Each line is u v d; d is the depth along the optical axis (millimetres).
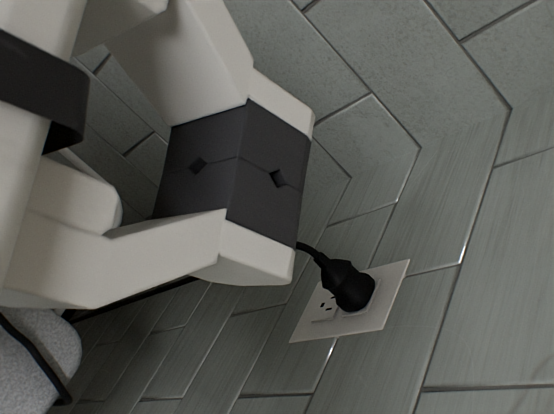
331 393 426
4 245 51
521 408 304
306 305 545
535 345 325
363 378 412
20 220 53
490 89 522
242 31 593
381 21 519
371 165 654
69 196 63
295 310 553
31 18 54
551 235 377
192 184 89
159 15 82
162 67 89
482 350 351
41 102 53
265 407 475
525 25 467
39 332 478
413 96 563
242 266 85
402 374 386
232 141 86
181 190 91
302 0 538
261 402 484
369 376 409
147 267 70
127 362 791
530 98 512
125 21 77
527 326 339
